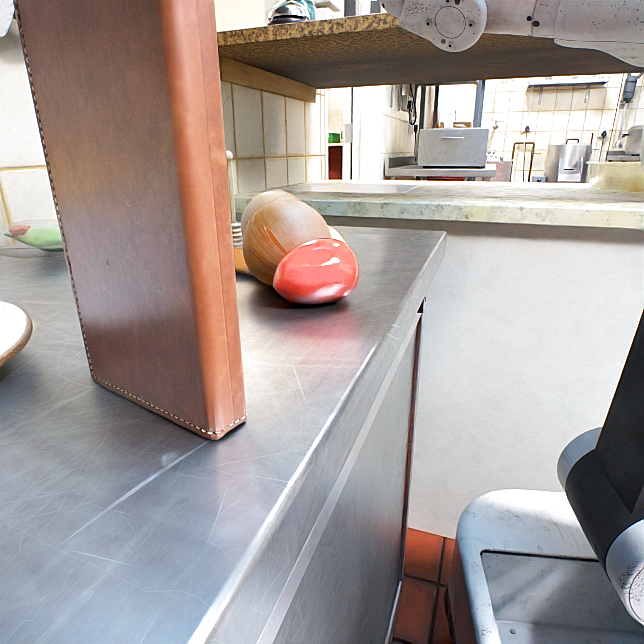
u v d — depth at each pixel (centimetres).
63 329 29.6
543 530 72.2
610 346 87.9
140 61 13.7
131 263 17.4
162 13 12.7
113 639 10.6
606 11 46.7
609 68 112.8
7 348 22.4
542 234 85.3
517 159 497.7
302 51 92.3
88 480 15.8
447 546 114.9
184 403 18.2
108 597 11.6
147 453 17.3
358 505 40.8
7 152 58.1
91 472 16.2
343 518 35.7
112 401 20.9
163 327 17.4
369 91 236.6
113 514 14.3
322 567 31.3
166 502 14.8
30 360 25.2
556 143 479.6
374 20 75.8
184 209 14.7
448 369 101.4
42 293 37.3
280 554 14.7
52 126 17.8
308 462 16.8
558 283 87.3
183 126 13.8
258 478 15.9
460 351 99.0
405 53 95.1
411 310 37.8
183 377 17.7
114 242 17.6
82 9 14.6
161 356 18.1
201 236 15.1
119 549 13.0
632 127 418.0
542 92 468.3
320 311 32.4
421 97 343.7
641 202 87.7
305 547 24.6
